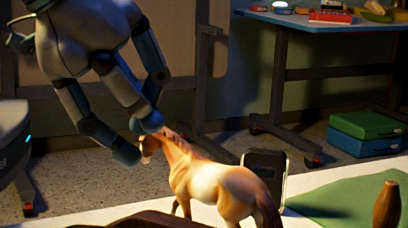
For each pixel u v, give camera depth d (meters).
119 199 2.221
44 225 0.707
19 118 0.822
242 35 3.018
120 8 0.504
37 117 2.608
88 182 2.364
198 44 2.542
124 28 0.484
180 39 2.530
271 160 0.748
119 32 0.479
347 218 0.766
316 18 2.476
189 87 2.580
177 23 2.502
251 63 3.099
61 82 0.519
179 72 2.570
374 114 3.025
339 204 0.809
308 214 0.771
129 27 0.491
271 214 0.557
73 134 2.712
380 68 3.137
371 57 3.524
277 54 2.777
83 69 0.482
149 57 0.532
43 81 2.281
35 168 2.480
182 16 2.505
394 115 3.274
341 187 0.867
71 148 2.721
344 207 0.799
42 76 2.274
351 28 2.392
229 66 3.035
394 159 1.011
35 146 2.631
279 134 2.826
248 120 3.188
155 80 0.542
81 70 0.482
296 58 3.240
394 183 0.497
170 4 2.463
